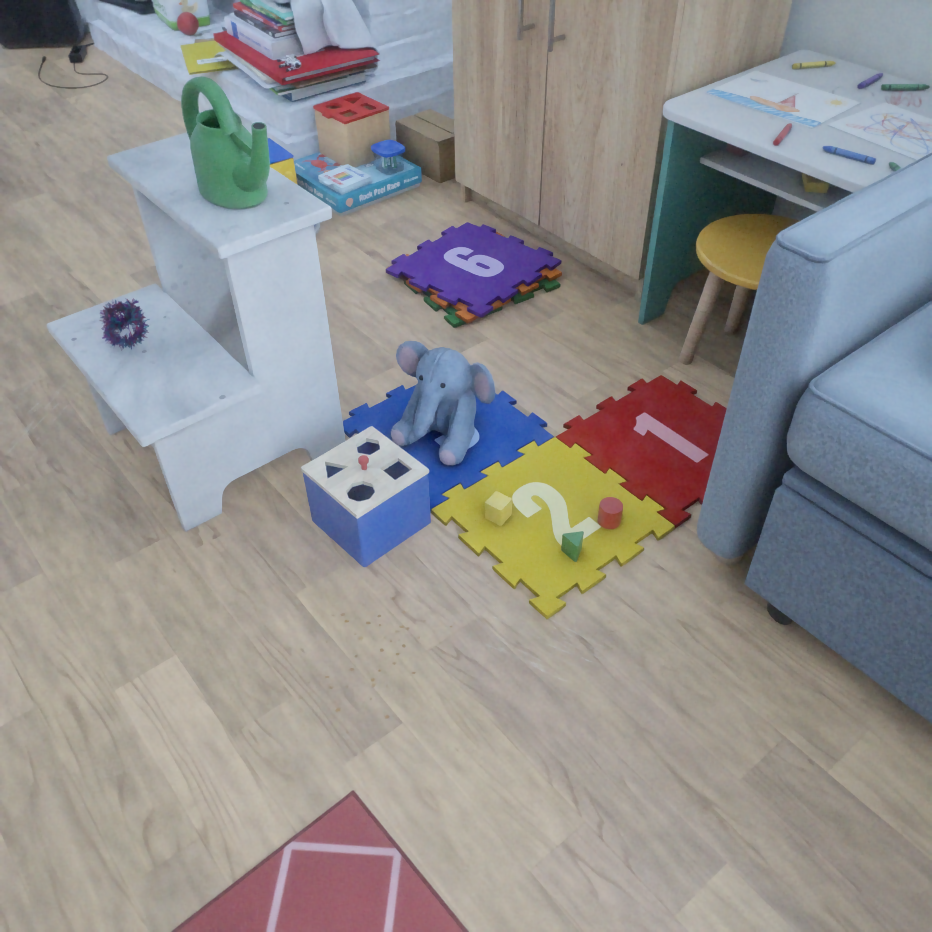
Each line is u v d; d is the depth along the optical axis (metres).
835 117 1.551
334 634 1.345
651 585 1.403
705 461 1.594
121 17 3.074
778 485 1.280
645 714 1.236
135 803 1.155
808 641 1.321
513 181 2.128
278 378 1.449
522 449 1.627
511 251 2.106
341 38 2.459
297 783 1.171
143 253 2.195
